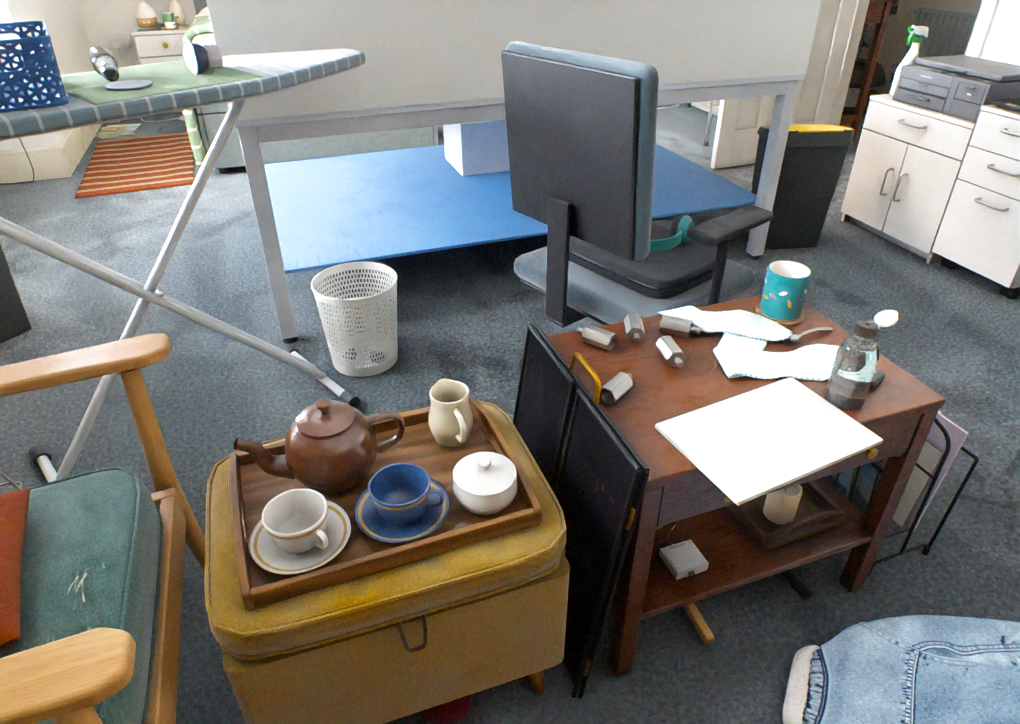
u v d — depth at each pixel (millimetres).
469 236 2368
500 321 2343
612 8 2016
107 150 4055
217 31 1695
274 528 951
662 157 3149
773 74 2327
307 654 913
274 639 870
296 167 3027
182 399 1963
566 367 1164
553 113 1400
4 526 947
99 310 2410
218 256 2794
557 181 1482
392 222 2478
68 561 958
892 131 2757
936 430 1411
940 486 1660
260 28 1725
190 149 4061
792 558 1264
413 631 964
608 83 1251
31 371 1036
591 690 1222
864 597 1388
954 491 1645
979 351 2180
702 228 1406
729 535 1313
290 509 973
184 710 1188
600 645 1299
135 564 969
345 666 953
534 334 1254
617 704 1200
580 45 2040
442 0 1842
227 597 902
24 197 3398
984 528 1544
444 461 1117
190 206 1569
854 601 1380
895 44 4857
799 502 1376
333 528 977
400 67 1893
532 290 2536
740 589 1407
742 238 2948
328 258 2218
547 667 1134
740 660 1271
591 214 1442
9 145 3515
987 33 2921
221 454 1762
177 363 2122
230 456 1087
